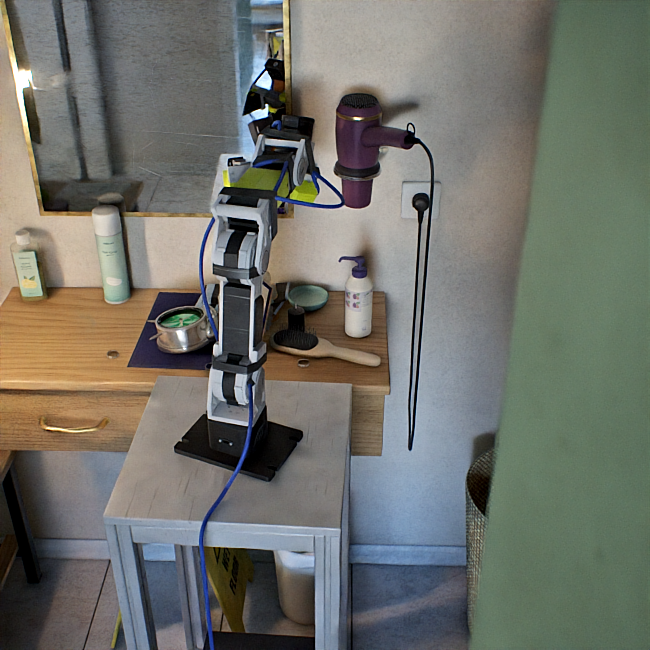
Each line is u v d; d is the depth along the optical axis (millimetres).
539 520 437
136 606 1458
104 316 1896
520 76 1722
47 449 1816
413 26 1677
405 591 2346
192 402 1590
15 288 1995
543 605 451
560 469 410
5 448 1817
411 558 2419
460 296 1991
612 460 371
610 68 322
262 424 1467
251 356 1401
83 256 1960
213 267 1334
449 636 2226
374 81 1735
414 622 2262
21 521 2246
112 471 2298
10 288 2009
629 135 320
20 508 2225
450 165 1824
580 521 403
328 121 1780
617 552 381
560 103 353
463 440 2213
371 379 1705
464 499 2320
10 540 2314
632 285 336
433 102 1754
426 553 2412
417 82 1734
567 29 340
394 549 2411
